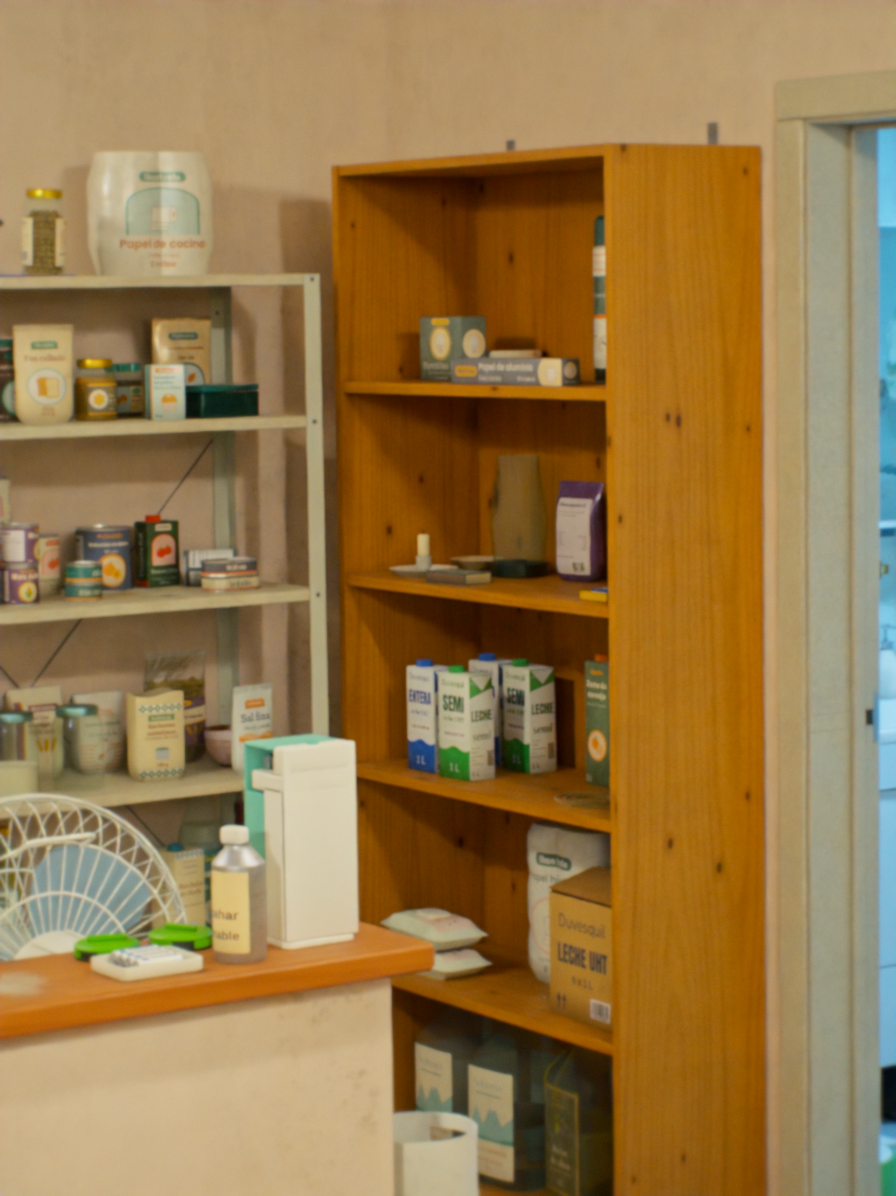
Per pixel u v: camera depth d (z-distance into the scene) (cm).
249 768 317.1
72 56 576.5
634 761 515.7
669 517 516.2
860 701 525.3
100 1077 299.0
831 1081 529.5
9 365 556.8
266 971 304.3
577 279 565.6
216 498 600.0
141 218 561.9
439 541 592.0
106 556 571.6
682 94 538.4
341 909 315.6
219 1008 306.0
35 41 572.1
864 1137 533.1
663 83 542.6
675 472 516.2
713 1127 531.1
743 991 532.7
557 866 563.5
